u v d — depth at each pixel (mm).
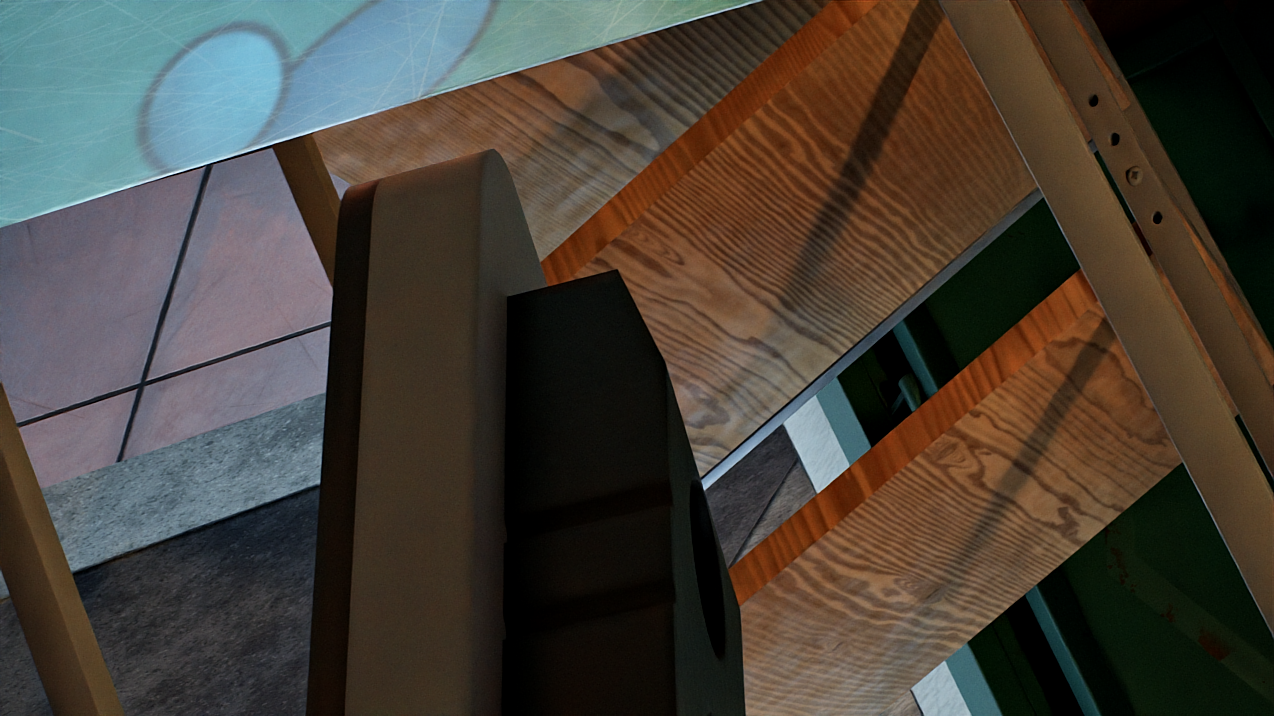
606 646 100
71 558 2250
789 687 1841
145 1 326
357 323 108
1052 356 1607
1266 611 945
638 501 104
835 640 1815
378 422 104
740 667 115
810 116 1734
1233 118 2638
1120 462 1876
